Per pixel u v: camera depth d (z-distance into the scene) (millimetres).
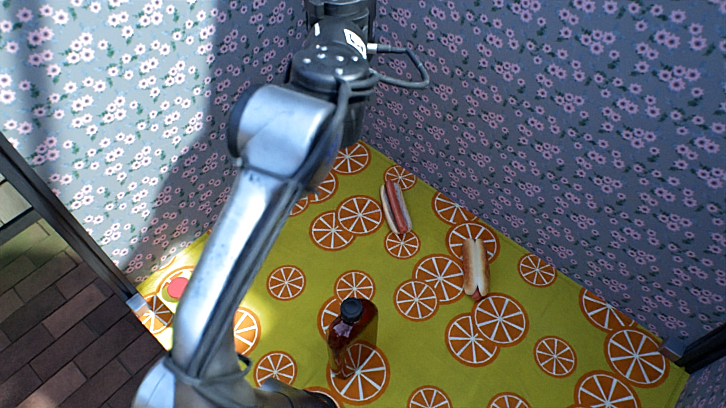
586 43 628
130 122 719
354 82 383
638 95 624
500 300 919
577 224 841
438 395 820
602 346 868
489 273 918
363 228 1011
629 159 691
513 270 955
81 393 1627
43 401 1613
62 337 1737
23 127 605
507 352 862
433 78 859
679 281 767
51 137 639
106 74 649
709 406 692
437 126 933
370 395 820
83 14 584
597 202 780
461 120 877
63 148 661
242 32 786
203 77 776
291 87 396
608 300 909
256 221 344
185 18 693
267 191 345
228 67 804
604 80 643
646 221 738
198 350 318
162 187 842
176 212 904
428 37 807
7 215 1942
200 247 984
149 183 814
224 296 319
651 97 614
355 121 418
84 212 746
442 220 1022
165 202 868
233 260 337
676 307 805
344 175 1091
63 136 651
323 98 388
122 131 717
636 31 577
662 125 627
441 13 757
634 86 620
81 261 1912
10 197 1911
